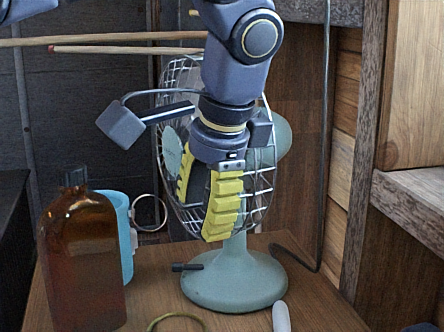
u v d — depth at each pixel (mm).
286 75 878
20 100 2197
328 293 615
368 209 551
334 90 912
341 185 924
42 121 2260
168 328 549
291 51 865
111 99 2305
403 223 473
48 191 2383
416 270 605
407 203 464
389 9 467
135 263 693
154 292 621
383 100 498
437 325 643
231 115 360
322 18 618
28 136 2262
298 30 854
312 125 925
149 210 2548
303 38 861
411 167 520
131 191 2488
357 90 828
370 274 587
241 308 573
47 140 2296
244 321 562
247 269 614
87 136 2337
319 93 906
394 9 458
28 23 2093
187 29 1482
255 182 468
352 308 582
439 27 470
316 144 941
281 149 565
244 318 568
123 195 634
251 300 577
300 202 977
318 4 625
